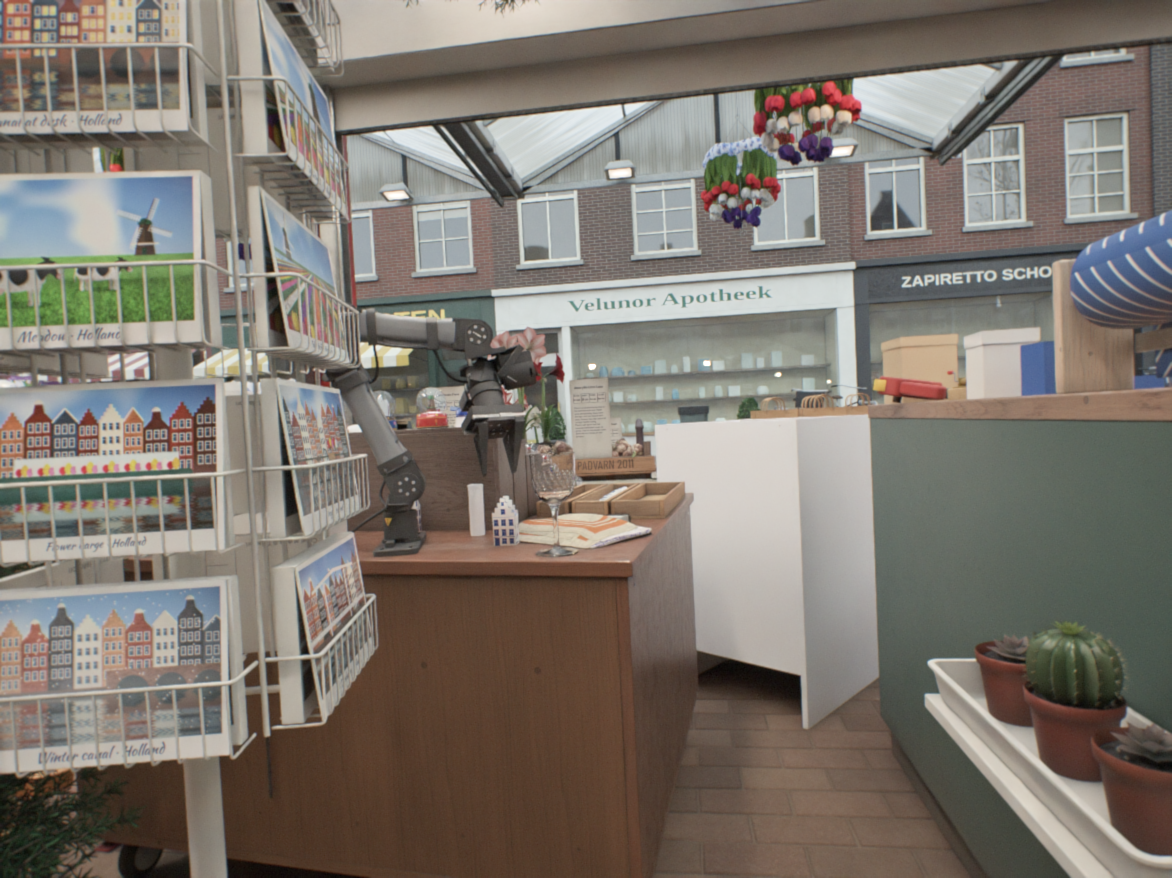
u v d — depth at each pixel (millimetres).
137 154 434
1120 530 776
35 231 407
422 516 1463
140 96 407
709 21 2084
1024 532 994
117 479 403
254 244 450
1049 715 710
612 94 2264
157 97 408
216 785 527
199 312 409
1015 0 2054
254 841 1258
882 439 1669
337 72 2272
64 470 417
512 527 1229
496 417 1229
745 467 2028
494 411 1239
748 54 2202
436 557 1153
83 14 409
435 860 1165
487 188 5050
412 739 1166
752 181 4330
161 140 419
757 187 4348
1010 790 701
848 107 3228
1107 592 805
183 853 1505
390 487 1247
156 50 399
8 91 402
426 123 2375
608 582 1067
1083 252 893
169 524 418
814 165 5209
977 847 1212
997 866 1135
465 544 1266
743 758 1791
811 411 3640
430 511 1458
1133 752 598
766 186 4425
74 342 403
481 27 2142
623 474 3728
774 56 2191
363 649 565
